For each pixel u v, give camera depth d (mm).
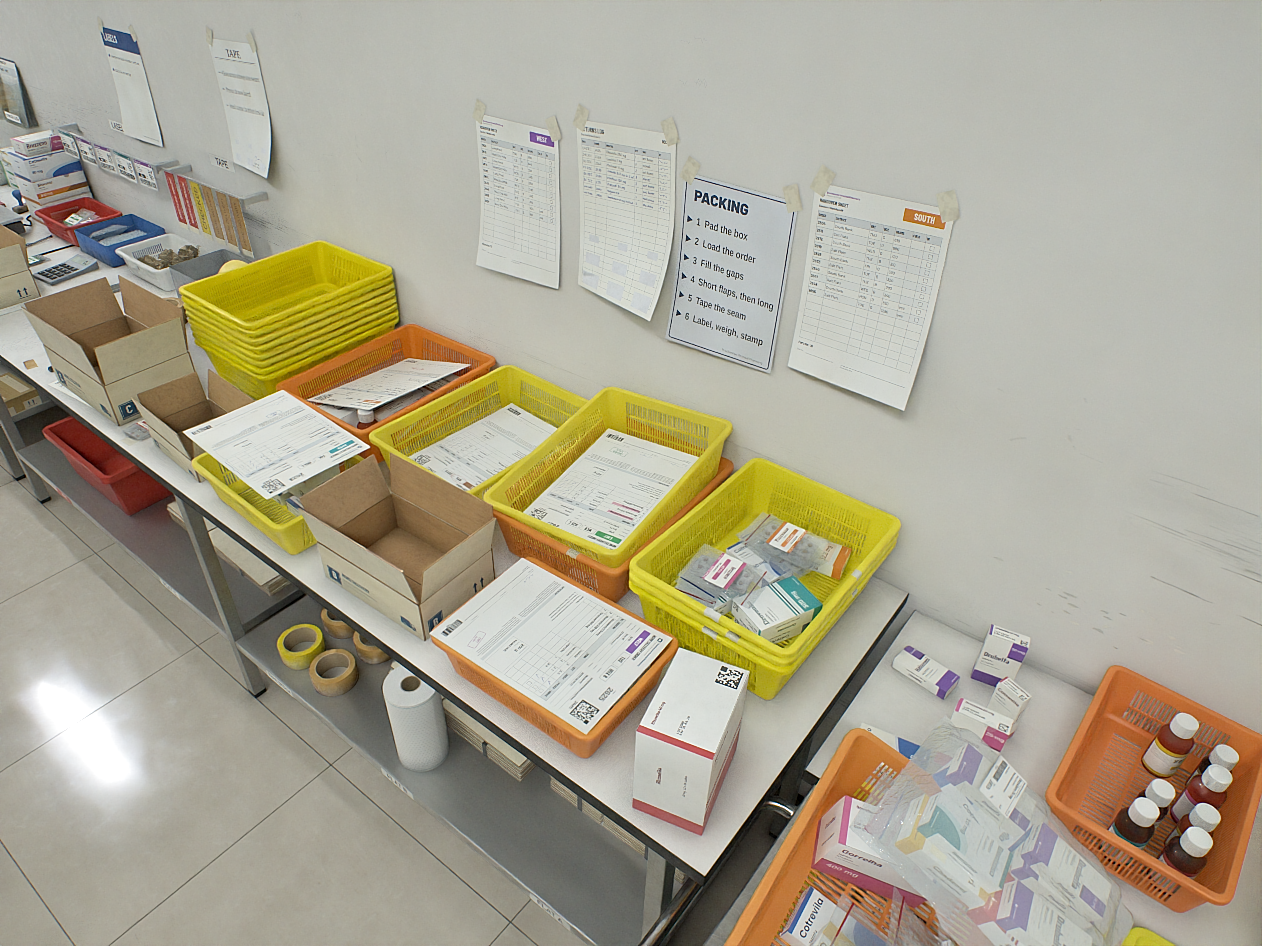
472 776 1759
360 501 1482
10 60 2797
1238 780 1169
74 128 2701
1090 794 1188
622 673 1201
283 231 2213
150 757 2020
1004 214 1090
